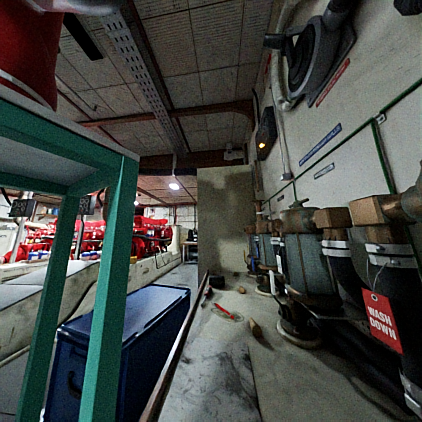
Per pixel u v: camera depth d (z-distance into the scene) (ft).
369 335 1.057
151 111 4.569
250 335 1.433
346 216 0.871
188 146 6.343
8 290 3.184
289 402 0.859
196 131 5.490
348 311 1.024
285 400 0.870
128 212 0.876
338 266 0.849
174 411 0.818
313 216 1.058
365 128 0.973
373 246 0.618
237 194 4.491
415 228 0.743
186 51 3.092
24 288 3.233
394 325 0.525
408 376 0.534
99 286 0.766
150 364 2.028
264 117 2.576
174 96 4.089
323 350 1.234
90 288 4.232
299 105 1.743
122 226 0.833
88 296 4.061
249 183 4.518
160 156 7.020
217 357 1.170
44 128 0.606
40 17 0.951
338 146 1.200
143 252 6.989
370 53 0.921
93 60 3.146
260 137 2.942
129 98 4.123
